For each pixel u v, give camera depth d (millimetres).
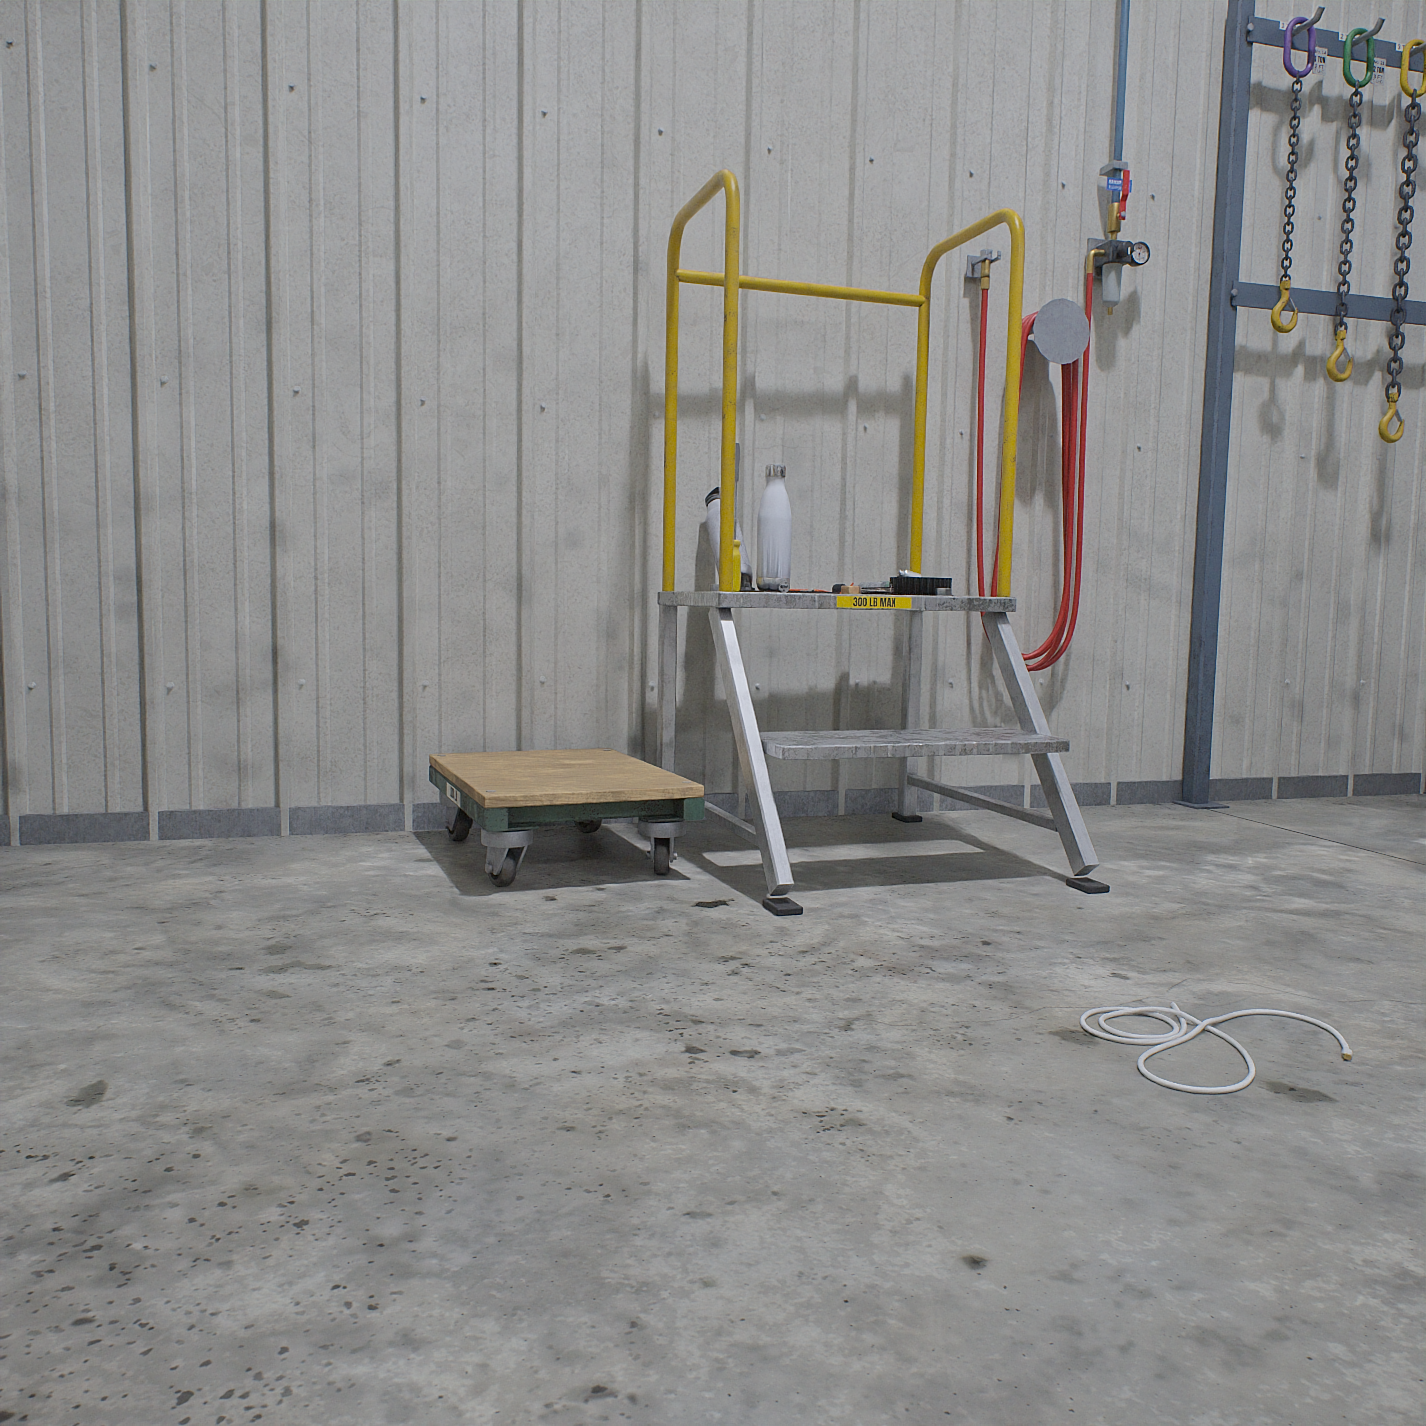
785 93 2706
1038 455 2959
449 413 2568
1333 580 3268
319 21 2423
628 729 2744
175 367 2410
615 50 2595
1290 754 3286
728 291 2188
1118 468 3046
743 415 2741
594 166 2606
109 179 2345
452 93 2509
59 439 2364
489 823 2019
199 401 2429
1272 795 3258
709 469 2741
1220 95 3027
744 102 2685
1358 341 3218
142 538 2406
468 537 2605
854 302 2784
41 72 2295
